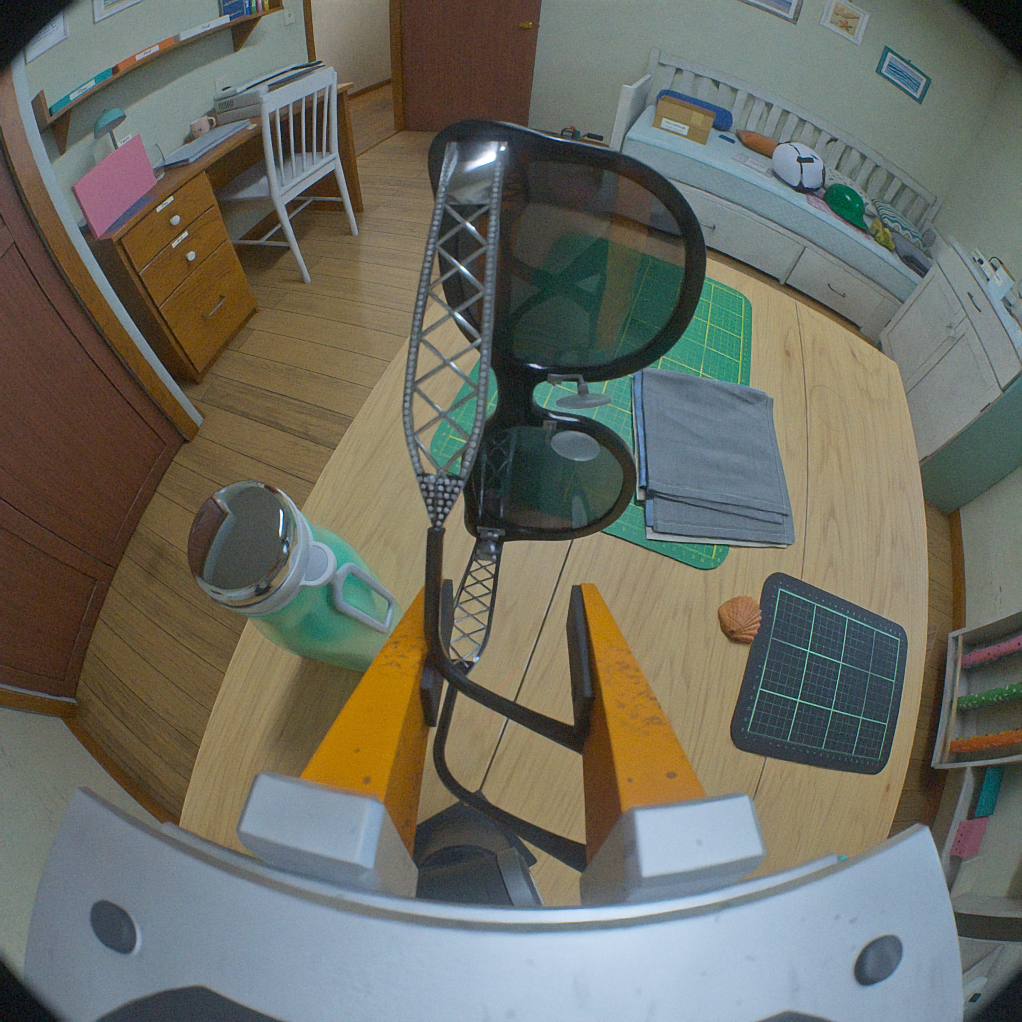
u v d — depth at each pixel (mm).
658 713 66
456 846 226
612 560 393
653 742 61
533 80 1879
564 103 1997
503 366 106
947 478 1229
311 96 1055
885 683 353
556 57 1674
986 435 950
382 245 1676
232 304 1312
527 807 309
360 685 69
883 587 400
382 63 2784
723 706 347
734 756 329
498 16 1348
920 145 1055
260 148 1316
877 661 363
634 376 459
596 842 60
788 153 1253
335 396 1346
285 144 1423
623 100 1273
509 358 104
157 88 615
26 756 466
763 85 1365
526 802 310
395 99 2084
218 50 703
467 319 95
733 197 1522
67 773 576
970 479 1149
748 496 412
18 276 384
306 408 1323
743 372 494
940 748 873
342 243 1682
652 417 436
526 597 376
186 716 933
